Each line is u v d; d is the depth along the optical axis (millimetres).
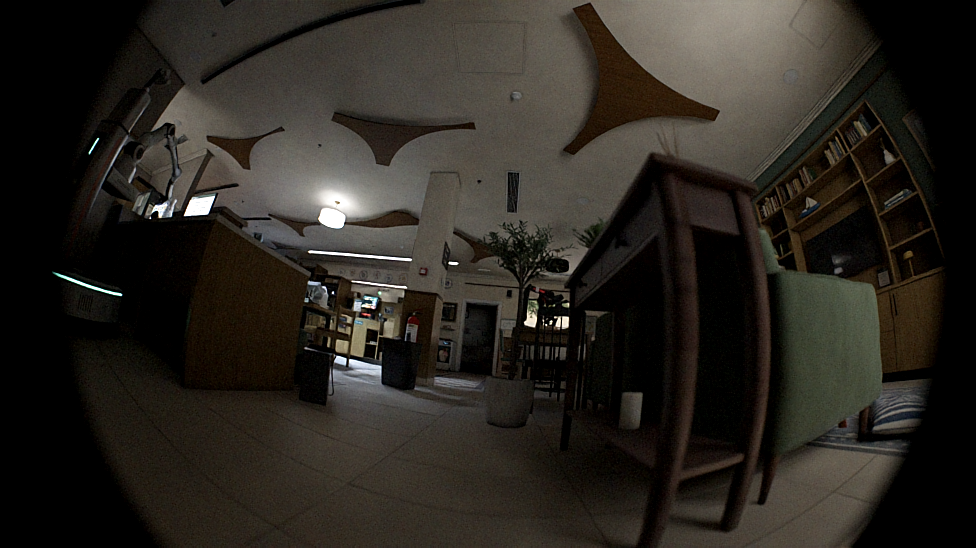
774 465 345
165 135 761
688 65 1868
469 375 7060
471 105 2897
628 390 1256
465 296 8814
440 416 1720
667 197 499
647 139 3011
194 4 763
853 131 986
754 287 442
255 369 1059
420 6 1678
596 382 1793
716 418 587
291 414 934
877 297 845
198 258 764
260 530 213
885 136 671
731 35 1351
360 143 3523
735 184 497
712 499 447
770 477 338
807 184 1794
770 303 476
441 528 435
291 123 2954
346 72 2321
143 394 330
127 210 1238
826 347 382
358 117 3029
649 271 779
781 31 1019
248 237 1028
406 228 6202
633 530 407
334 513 377
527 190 4475
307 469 528
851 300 409
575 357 1274
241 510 233
